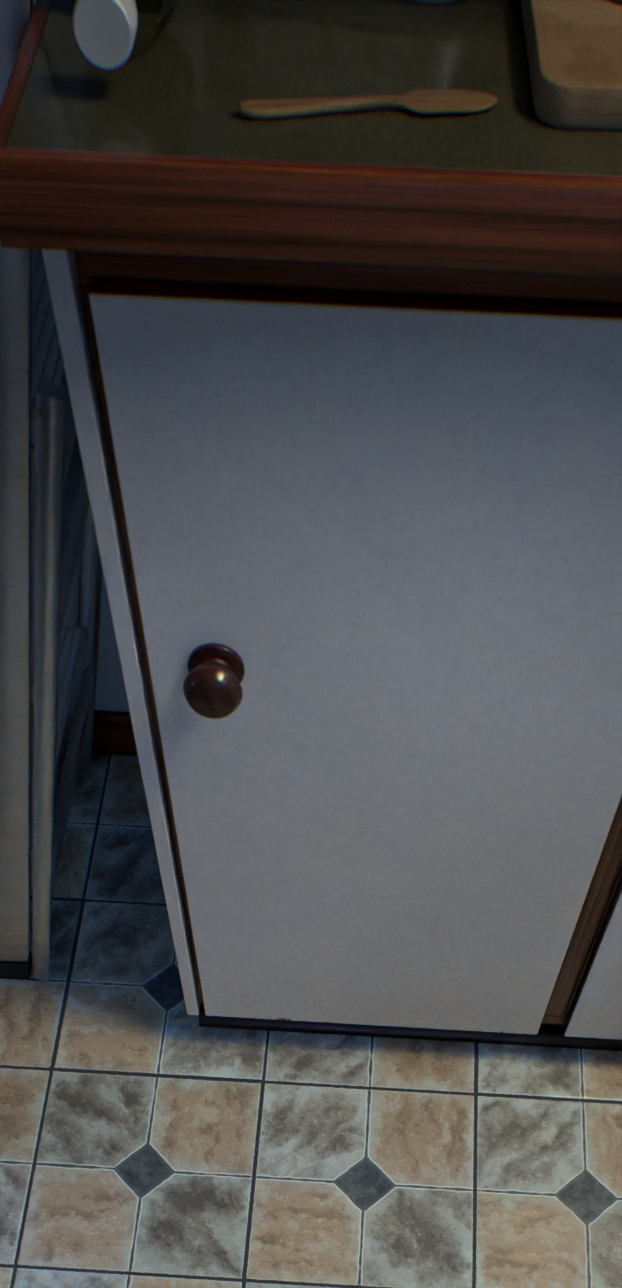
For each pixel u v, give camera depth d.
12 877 1.437
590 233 0.648
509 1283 1.466
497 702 1.003
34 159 0.635
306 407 0.779
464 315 0.721
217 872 1.243
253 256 0.673
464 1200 1.513
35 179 0.641
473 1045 1.611
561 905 1.259
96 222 0.658
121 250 0.674
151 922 1.693
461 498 0.832
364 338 0.737
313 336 0.737
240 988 1.453
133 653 0.979
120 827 1.766
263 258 0.673
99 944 1.675
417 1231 1.494
